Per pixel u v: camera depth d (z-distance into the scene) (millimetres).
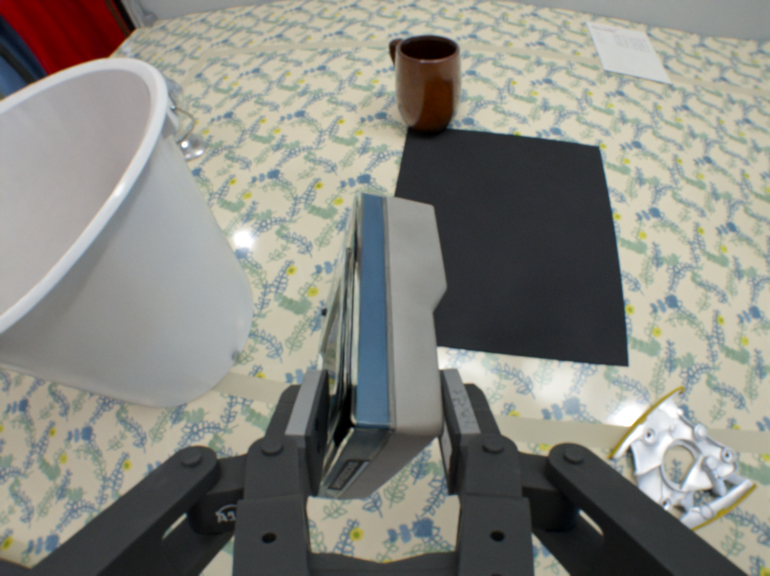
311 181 533
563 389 377
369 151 550
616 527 63
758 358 359
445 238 469
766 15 622
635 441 335
